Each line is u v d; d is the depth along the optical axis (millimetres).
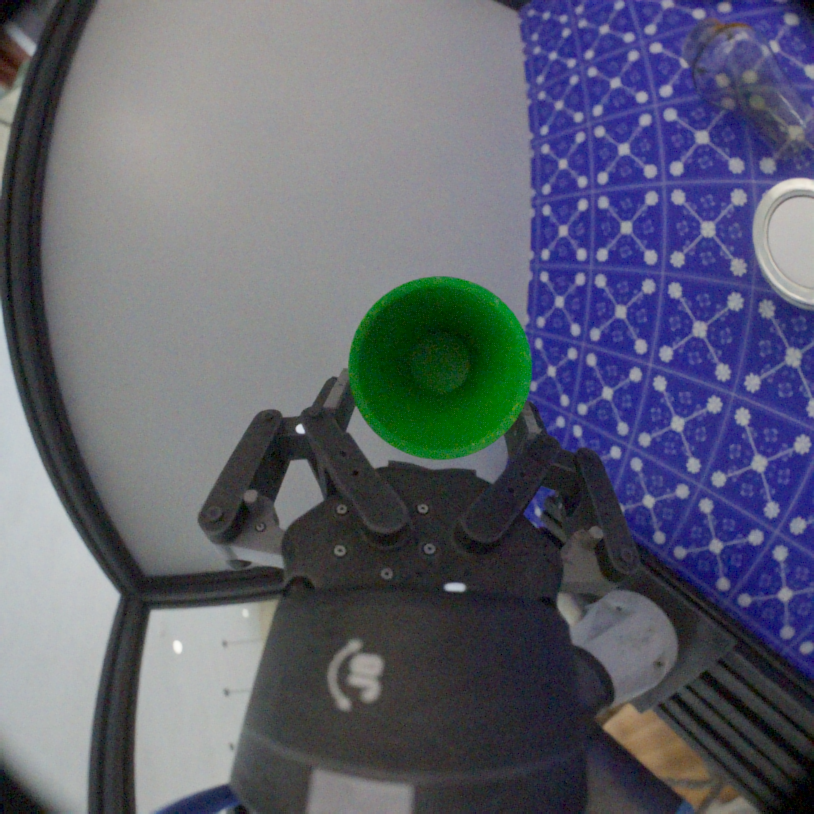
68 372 210
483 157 316
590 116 231
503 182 338
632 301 262
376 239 310
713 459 195
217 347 282
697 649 148
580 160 269
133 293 225
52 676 466
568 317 348
